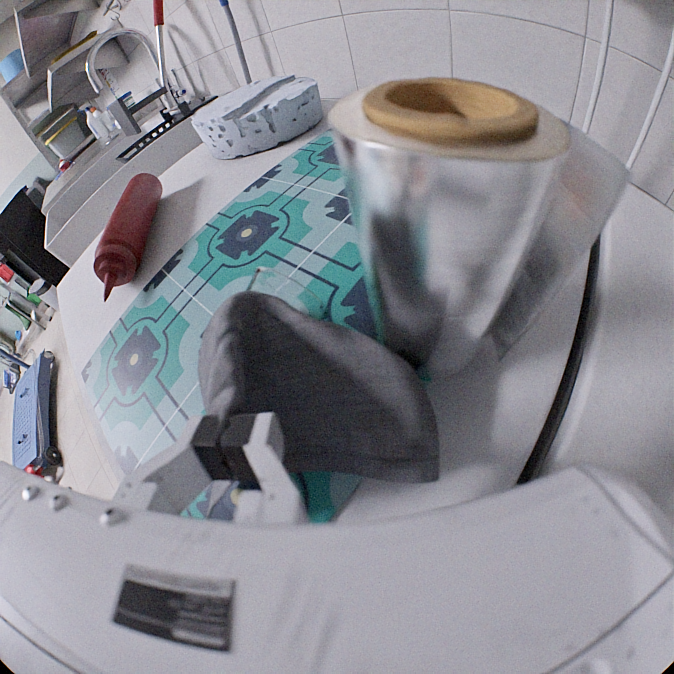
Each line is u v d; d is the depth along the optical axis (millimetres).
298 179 265
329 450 135
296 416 139
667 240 150
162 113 534
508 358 146
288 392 134
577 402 126
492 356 149
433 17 215
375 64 335
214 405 94
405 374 120
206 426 83
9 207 696
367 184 61
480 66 248
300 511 58
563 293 156
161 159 499
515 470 117
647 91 109
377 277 94
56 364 1502
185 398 171
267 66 435
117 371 196
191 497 74
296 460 140
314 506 128
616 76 129
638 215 171
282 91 308
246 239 233
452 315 89
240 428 82
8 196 1159
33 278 1056
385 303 104
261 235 231
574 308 149
